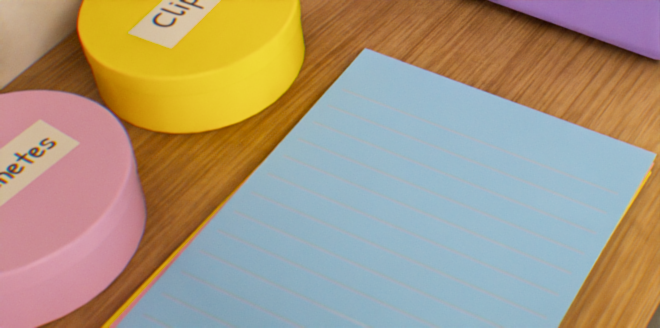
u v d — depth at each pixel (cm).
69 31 42.5
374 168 37.2
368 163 37.3
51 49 41.9
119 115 39.3
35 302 32.8
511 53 41.8
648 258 35.3
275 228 35.4
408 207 36.0
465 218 35.7
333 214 35.8
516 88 40.5
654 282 34.8
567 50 41.9
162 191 37.1
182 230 36.0
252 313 33.2
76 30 42.6
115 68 37.5
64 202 33.5
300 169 37.1
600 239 35.2
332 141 38.0
